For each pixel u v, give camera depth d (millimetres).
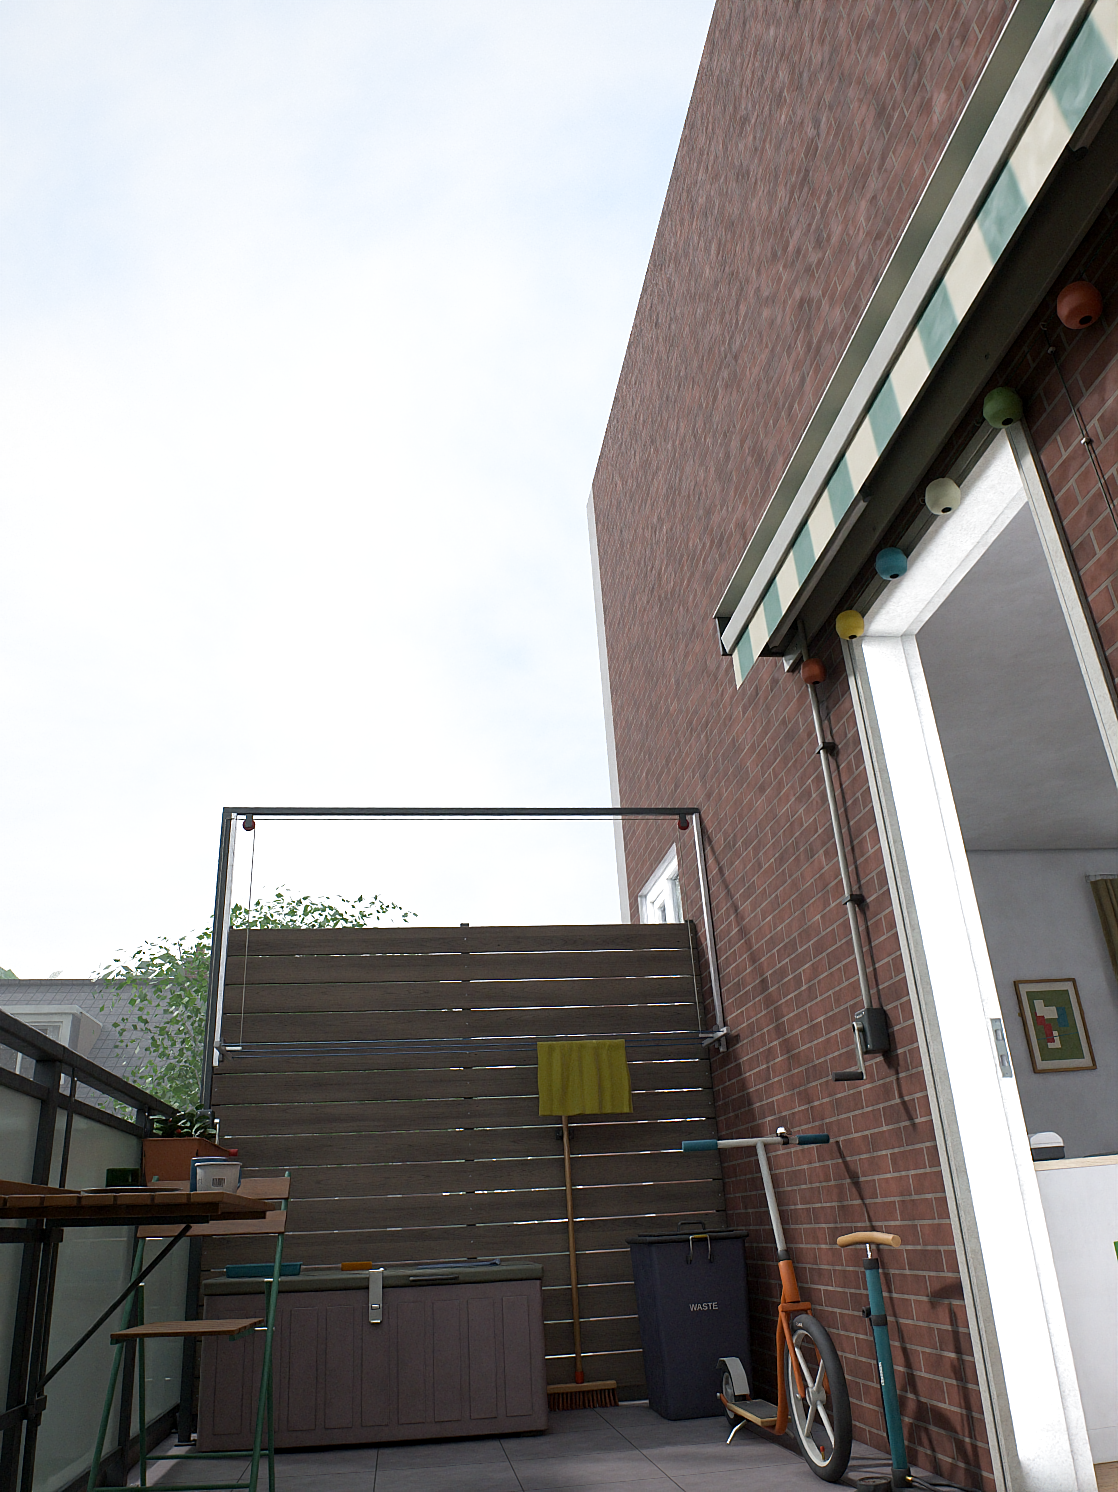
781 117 3712
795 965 3565
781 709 3726
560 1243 4133
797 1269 3489
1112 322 1946
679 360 5142
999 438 2342
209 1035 4048
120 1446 2816
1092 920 6564
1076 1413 2281
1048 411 2155
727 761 4346
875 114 2950
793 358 3614
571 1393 3867
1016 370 2270
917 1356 2649
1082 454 2044
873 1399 2891
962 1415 2419
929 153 2641
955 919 2762
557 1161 4269
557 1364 3941
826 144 3308
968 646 4215
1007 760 5330
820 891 3359
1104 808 6080
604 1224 4186
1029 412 2223
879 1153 2904
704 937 4650
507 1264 3671
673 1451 3029
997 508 2582
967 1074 2582
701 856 4656
